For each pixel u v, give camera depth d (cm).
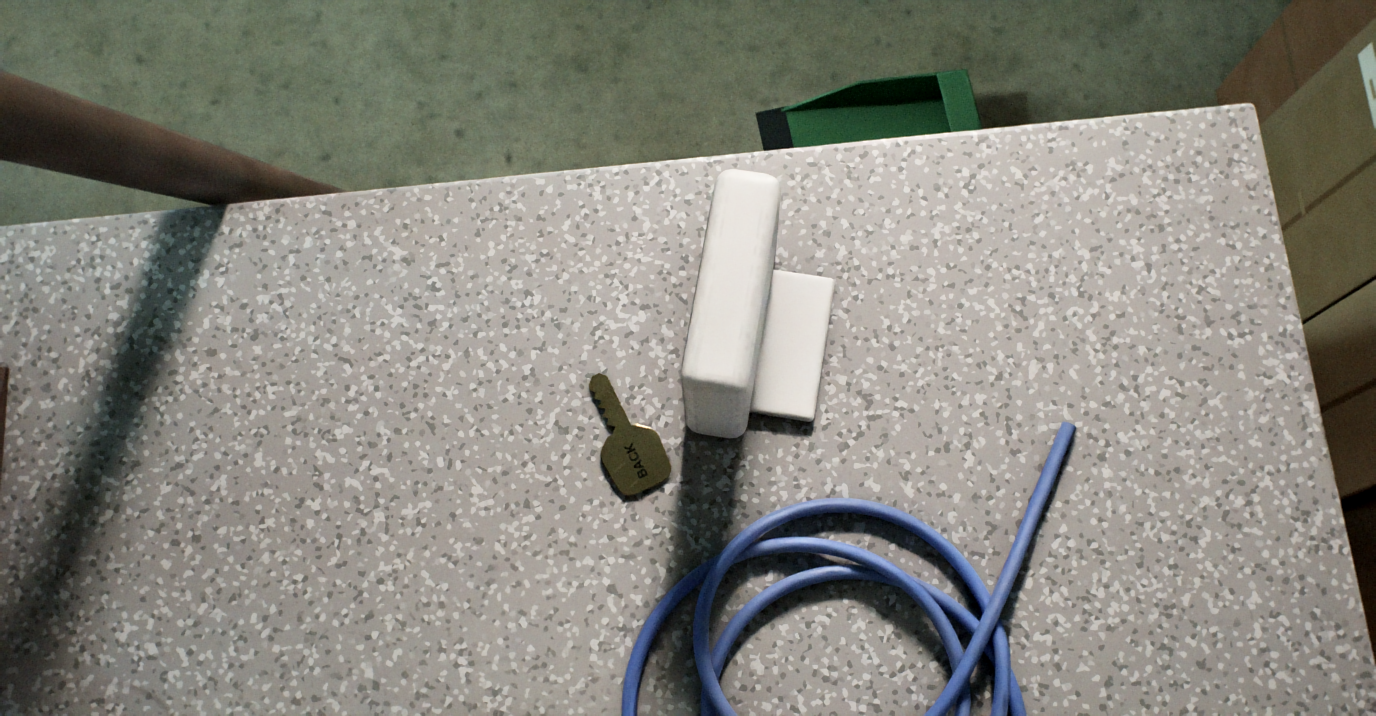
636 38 167.3
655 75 166.1
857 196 66.1
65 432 64.0
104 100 166.4
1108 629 61.1
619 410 63.6
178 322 65.1
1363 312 126.4
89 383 64.5
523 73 166.5
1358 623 61.0
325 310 65.2
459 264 65.6
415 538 62.5
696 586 61.8
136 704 61.0
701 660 59.8
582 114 165.1
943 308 64.7
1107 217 65.7
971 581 61.1
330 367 64.5
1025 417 63.5
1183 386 63.7
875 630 61.3
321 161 164.1
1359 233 127.3
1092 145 66.6
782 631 61.3
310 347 64.7
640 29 167.6
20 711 61.0
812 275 65.2
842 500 62.1
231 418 64.0
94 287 65.6
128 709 60.9
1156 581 61.6
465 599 61.9
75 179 164.1
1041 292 64.9
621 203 66.2
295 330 65.0
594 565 62.1
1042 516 62.4
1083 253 65.3
